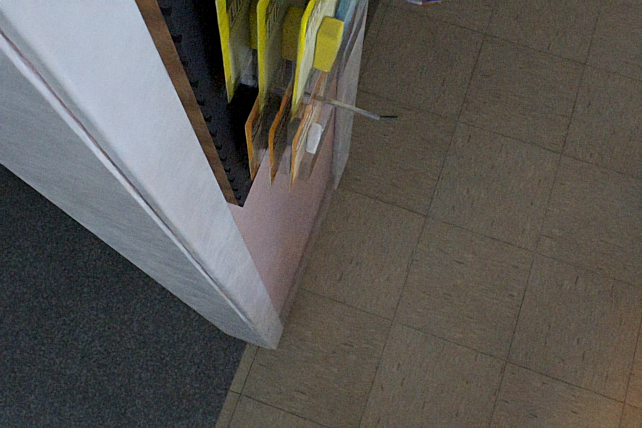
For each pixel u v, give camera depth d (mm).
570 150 1735
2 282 1626
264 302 1077
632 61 1816
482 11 1865
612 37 1839
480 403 1538
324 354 1573
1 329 1591
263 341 1370
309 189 1270
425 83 1795
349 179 1710
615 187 1703
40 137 343
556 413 1532
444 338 1584
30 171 448
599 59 1818
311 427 1522
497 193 1698
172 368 1563
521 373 1559
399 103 1777
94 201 471
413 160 1726
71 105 284
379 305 1609
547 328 1592
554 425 1524
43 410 1534
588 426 1523
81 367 1564
